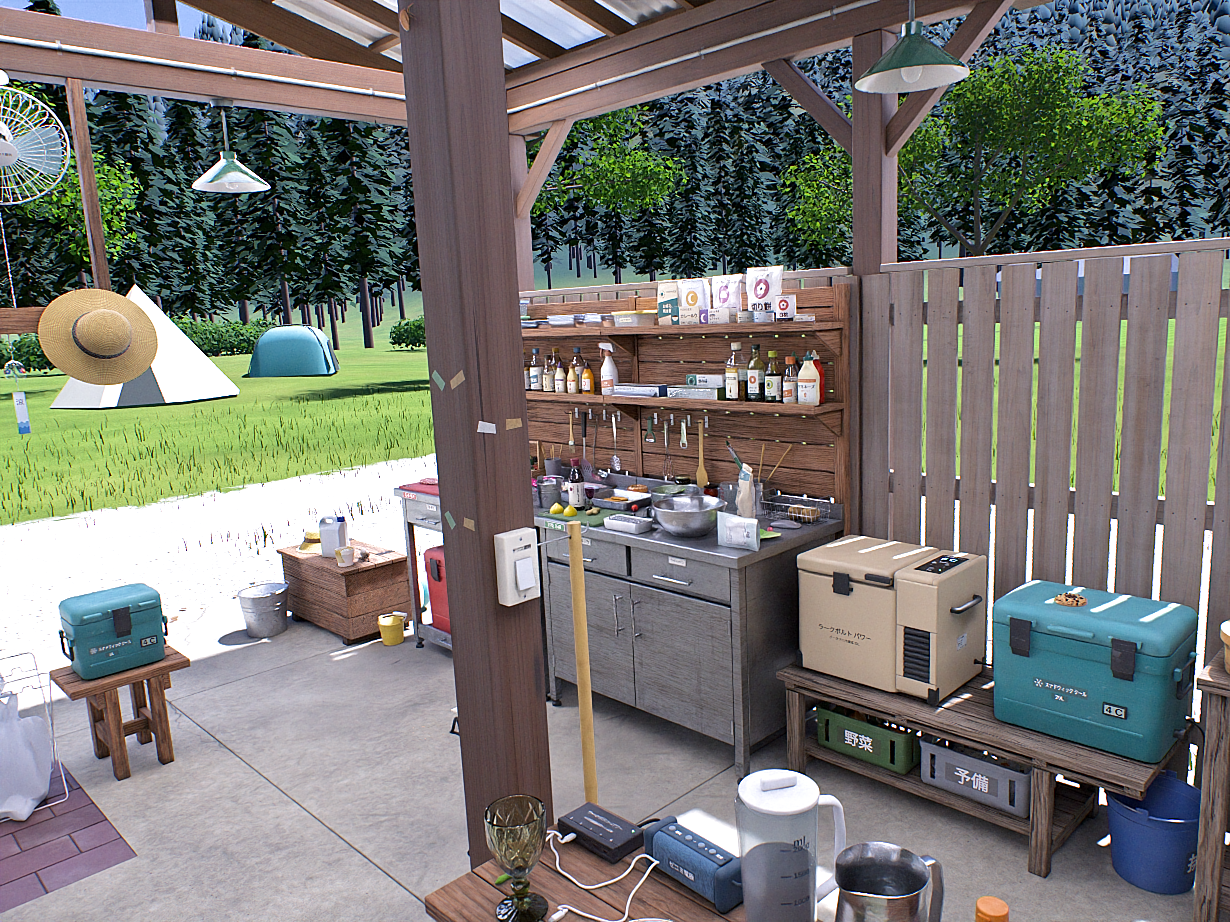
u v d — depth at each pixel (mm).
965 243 24666
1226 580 2620
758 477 3553
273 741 3704
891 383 3388
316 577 4895
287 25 4373
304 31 4434
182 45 3500
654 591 3348
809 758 3250
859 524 3483
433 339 1496
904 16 3059
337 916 2591
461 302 1427
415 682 4237
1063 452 2889
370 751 3577
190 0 4059
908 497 3303
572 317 4123
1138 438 2727
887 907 1079
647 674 3448
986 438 3061
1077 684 2530
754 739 3194
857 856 1181
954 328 3080
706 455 3906
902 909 1081
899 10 3068
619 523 3424
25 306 49868
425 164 1435
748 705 3155
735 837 2882
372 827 3038
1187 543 2677
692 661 3264
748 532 3059
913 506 3294
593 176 23691
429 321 1497
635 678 3501
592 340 4304
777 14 3403
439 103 1383
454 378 1470
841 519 3438
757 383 3467
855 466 3441
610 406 4288
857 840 2835
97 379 3310
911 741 3018
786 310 3293
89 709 3592
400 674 4342
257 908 2643
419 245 1482
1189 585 2691
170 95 3552
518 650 1570
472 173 1414
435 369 1506
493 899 1411
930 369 3165
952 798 2864
